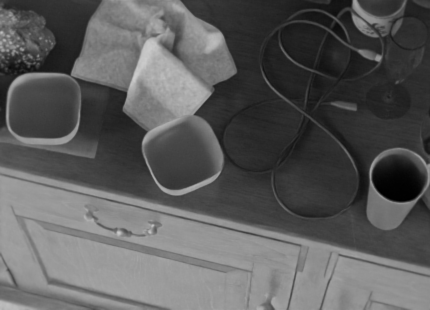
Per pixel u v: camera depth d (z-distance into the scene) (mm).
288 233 1685
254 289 2065
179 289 2182
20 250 2200
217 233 1794
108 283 2263
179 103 1745
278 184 1709
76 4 1810
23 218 2035
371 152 1728
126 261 2102
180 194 1680
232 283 2078
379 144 1733
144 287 2227
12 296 2491
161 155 1718
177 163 1714
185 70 1735
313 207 1697
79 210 1854
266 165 1720
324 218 1687
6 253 2242
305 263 1870
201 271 2047
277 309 2142
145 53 1743
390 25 1743
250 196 1703
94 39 1784
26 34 1749
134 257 2068
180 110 1745
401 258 1672
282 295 2057
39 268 2279
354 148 1730
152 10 1786
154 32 1784
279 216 1692
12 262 2290
